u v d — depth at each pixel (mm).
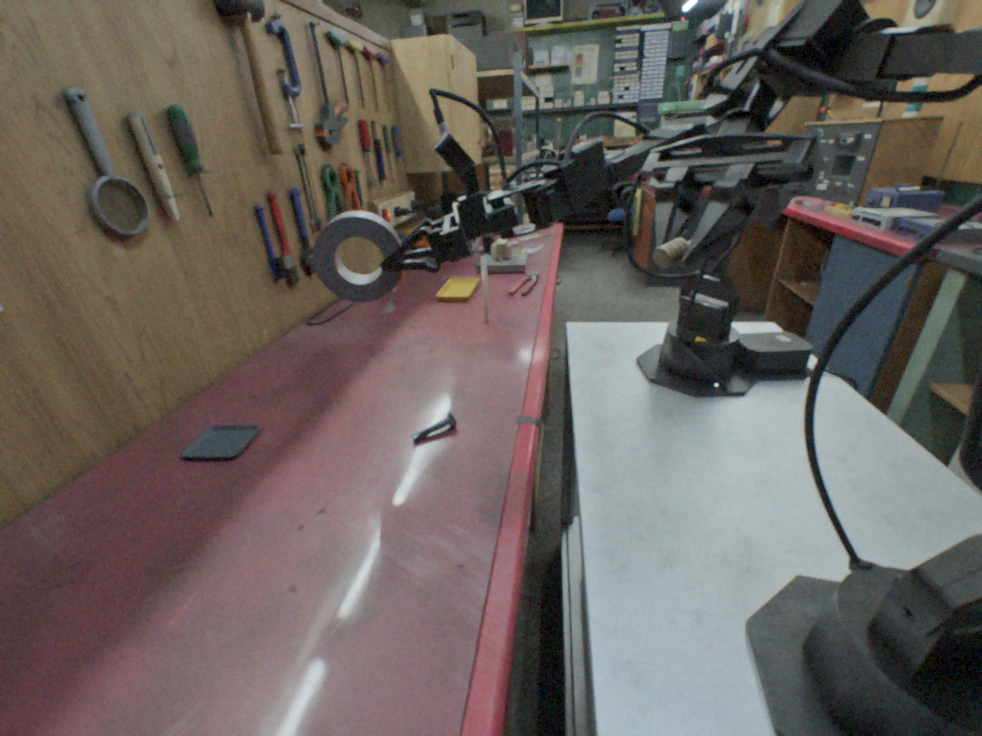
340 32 1179
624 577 452
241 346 856
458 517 476
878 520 499
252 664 350
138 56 637
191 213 734
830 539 479
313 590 406
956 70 250
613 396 765
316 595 401
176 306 711
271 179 927
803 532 489
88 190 577
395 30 5630
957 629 265
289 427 650
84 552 460
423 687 328
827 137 2269
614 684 364
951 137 1966
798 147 342
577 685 939
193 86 730
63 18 542
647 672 371
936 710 270
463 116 1647
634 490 561
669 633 399
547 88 5481
